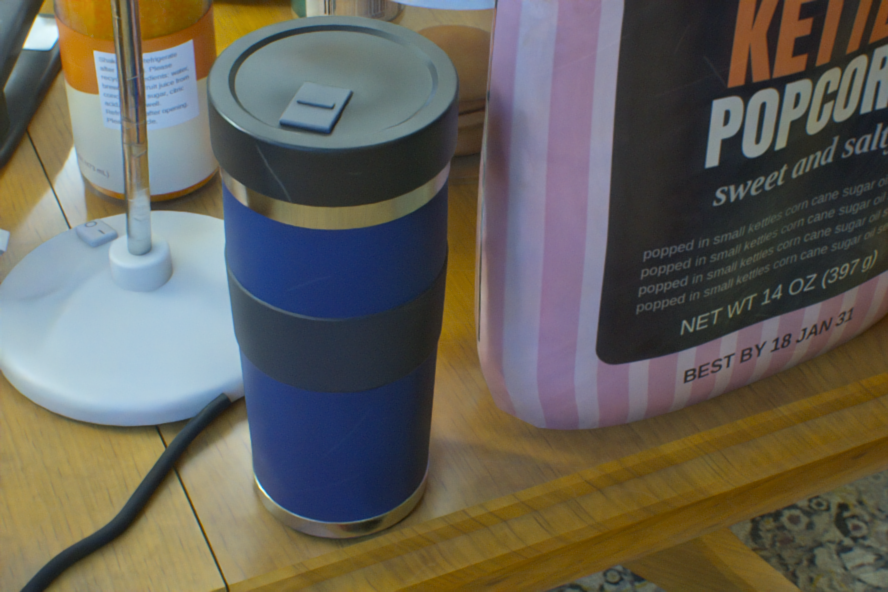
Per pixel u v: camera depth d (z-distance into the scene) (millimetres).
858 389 673
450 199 765
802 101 564
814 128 580
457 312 699
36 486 609
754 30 532
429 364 558
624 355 612
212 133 493
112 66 692
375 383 537
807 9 537
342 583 592
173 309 652
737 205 580
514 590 693
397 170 478
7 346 648
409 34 519
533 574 694
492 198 567
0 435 630
